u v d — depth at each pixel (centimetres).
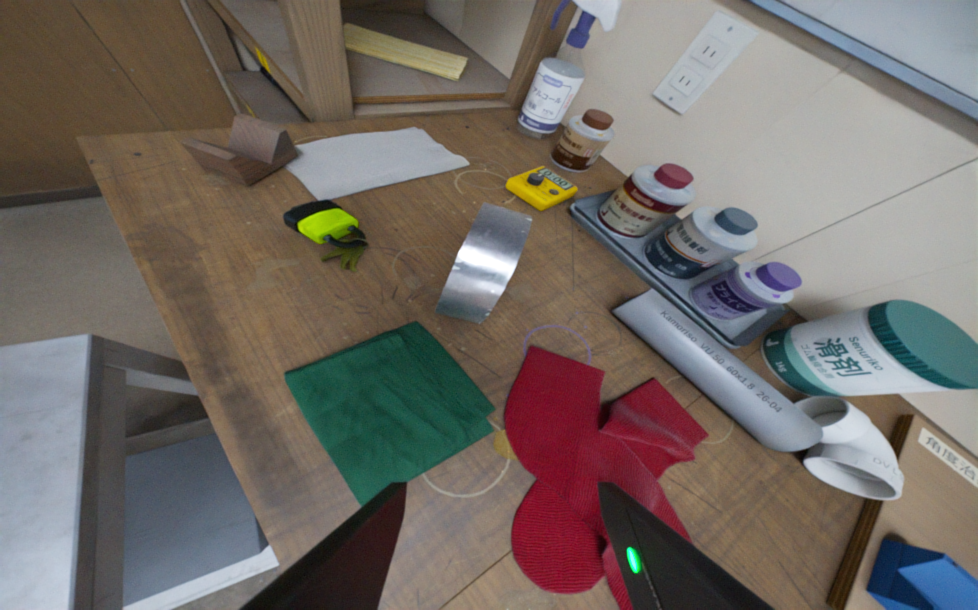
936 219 36.3
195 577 54.7
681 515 30.5
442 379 31.5
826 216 43.2
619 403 34.5
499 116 62.3
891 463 32.2
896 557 30.5
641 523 6.2
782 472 35.5
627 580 7.0
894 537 32.9
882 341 33.1
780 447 33.4
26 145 97.2
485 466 28.8
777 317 45.6
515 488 28.4
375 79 57.1
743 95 43.4
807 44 37.0
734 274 40.7
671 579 5.2
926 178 35.4
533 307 39.5
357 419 27.6
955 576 28.3
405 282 37.1
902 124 34.8
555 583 25.1
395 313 34.7
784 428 32.8
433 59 64.9
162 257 31.9
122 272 107.7
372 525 6.7
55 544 20.0
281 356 29.6
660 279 43.7
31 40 79.6
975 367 32.4
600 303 42.5
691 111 48.7
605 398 35.2
